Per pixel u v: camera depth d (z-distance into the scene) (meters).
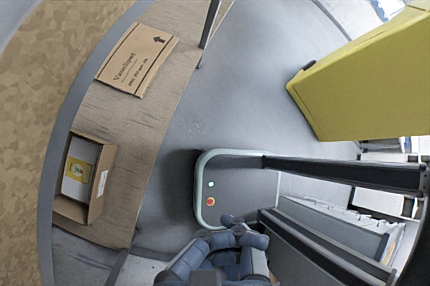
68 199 0.456
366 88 0.598
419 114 0.358
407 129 0.471
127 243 0.550
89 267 0.410
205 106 0.932
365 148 1.747
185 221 0.859
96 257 0.493
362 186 0.256
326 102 0.933
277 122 1.119
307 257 0.368
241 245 0.100
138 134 0.602
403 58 0.304
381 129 0.653
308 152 1.238
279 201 0.933
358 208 1.544
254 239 0.095
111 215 0.539
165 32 0.618
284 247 0.704
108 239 0.520
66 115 0.073
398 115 0.492
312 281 0.434
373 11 1.124
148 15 0.613
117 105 0.571
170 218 0.830
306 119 1.248
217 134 0.951
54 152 0.069
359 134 0.846
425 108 0.309
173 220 0.836
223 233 0.106
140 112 0.607
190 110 0.900
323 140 1.234
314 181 1.266
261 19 1.155
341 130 0.979
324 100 0.936
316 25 1.557
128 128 0.587
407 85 0.358
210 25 0.526
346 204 1.557
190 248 0.087
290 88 1.124
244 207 0.706
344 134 0.977
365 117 0.722
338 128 0.994
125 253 0.509
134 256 0.649
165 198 0.829
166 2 0.646
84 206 0.483
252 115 1.043
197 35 0.705
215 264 0.098
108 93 0.556
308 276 0.468
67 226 0.449
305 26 1.429
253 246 0.092
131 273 0.516
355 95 0.694
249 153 0.725
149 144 0.616
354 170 0.286
